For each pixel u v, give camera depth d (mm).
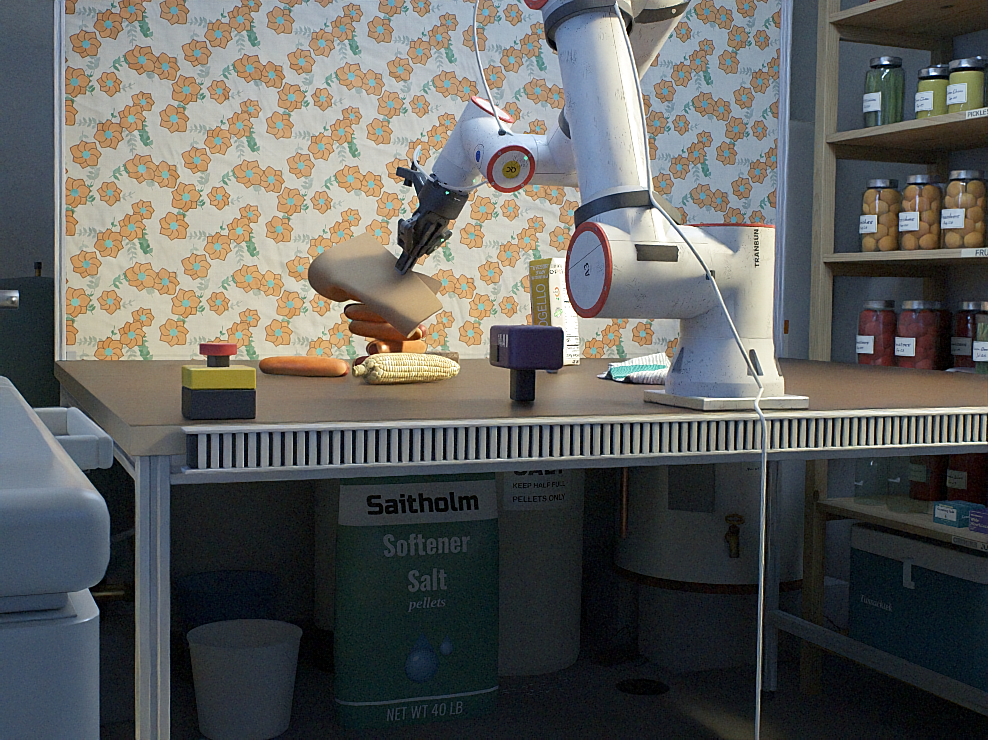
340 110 2672
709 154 2999
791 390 1942
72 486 645
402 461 1374
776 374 1607
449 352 2442
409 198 2737
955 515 2776
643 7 1709
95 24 2487
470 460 1401
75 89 2480
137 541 1325
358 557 2815
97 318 2517
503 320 2831
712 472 3305
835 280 3650
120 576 3274
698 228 1600
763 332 1605
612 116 1595
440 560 2873
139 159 2530
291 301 2656
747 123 3032
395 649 2847
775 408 1592
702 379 1588
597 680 3230
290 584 3448
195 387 1354
